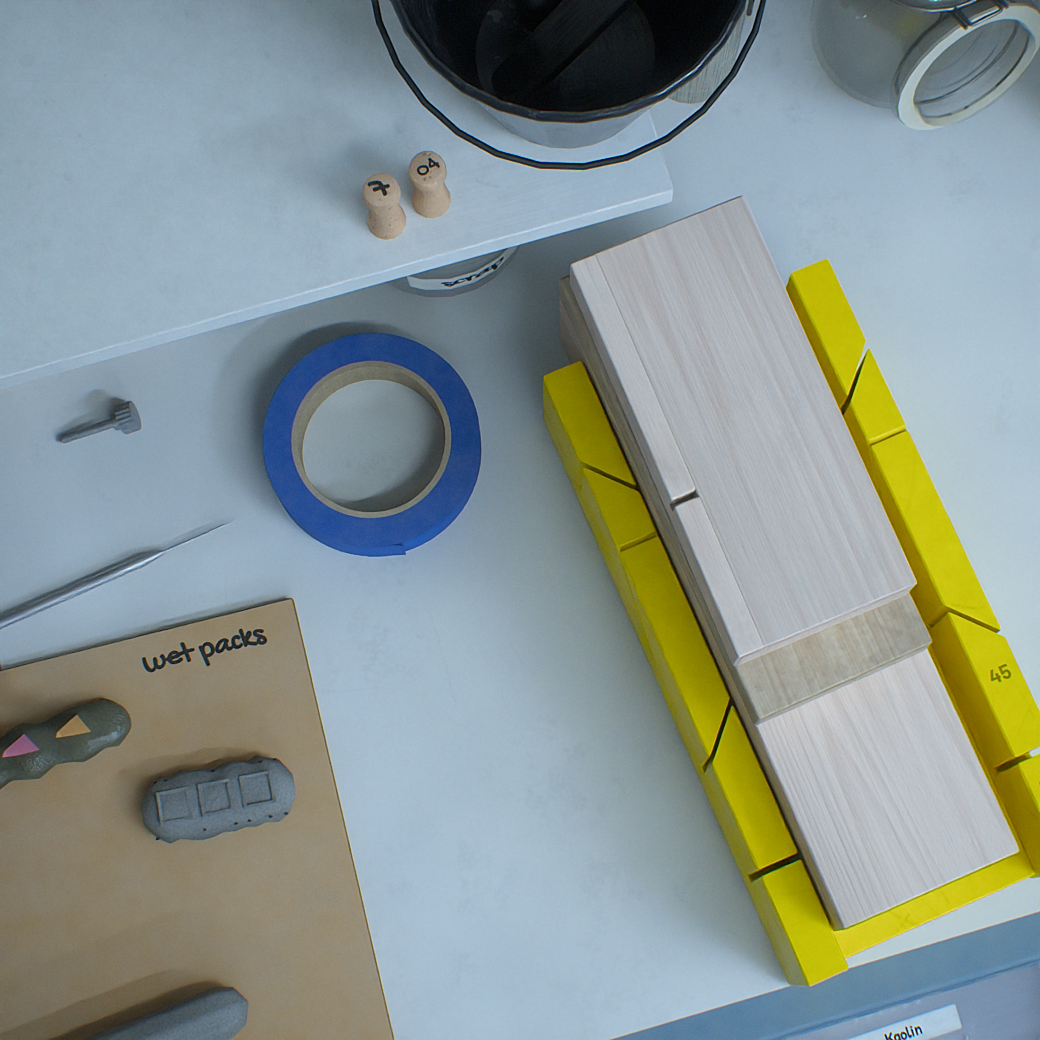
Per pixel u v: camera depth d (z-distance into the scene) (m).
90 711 1.130
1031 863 1.110
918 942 1.122
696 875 1.129
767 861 1.049
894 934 1.103
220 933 1.118
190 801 1.115
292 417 1.152
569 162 1.016
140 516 1.167
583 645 1.153
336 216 1.011
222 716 1.140
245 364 1.184
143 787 1.133
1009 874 1.109
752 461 1.006
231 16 1.031
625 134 1.019
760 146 1.207
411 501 1.143
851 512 1.001
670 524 1.030
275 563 1.162
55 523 1.167
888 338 1.185
